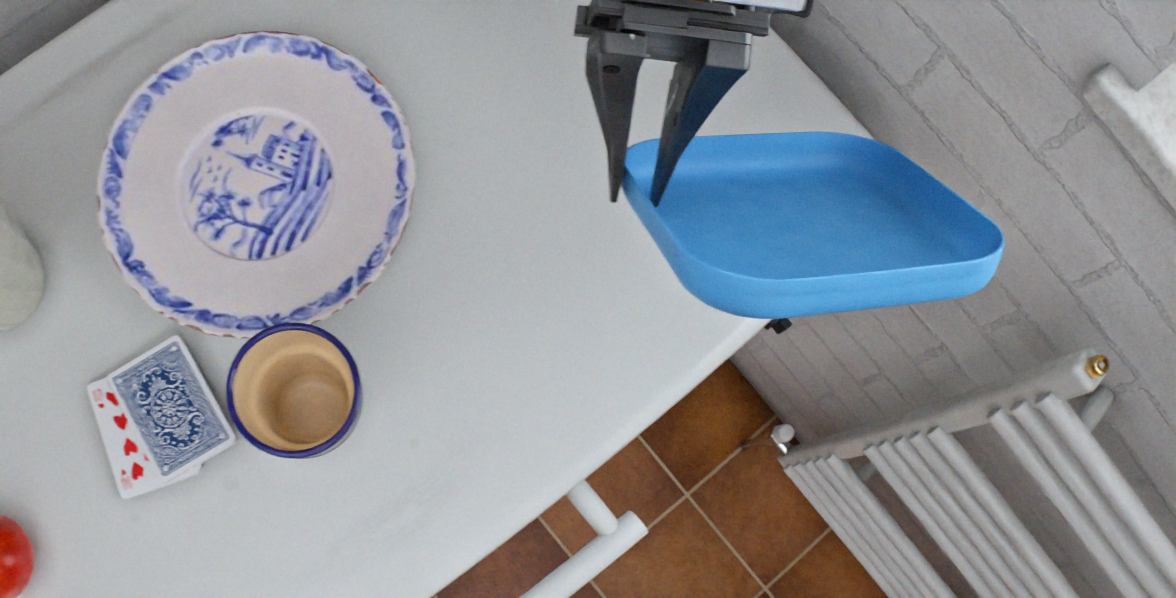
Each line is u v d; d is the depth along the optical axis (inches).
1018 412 28.07
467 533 25.30
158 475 25.11
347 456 26.09
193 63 29.47
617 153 19.66
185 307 26.55
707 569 55.03
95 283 27.87
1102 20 21.89
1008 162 28.23
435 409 26.63
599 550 25.78
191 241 27.69
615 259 28.37
